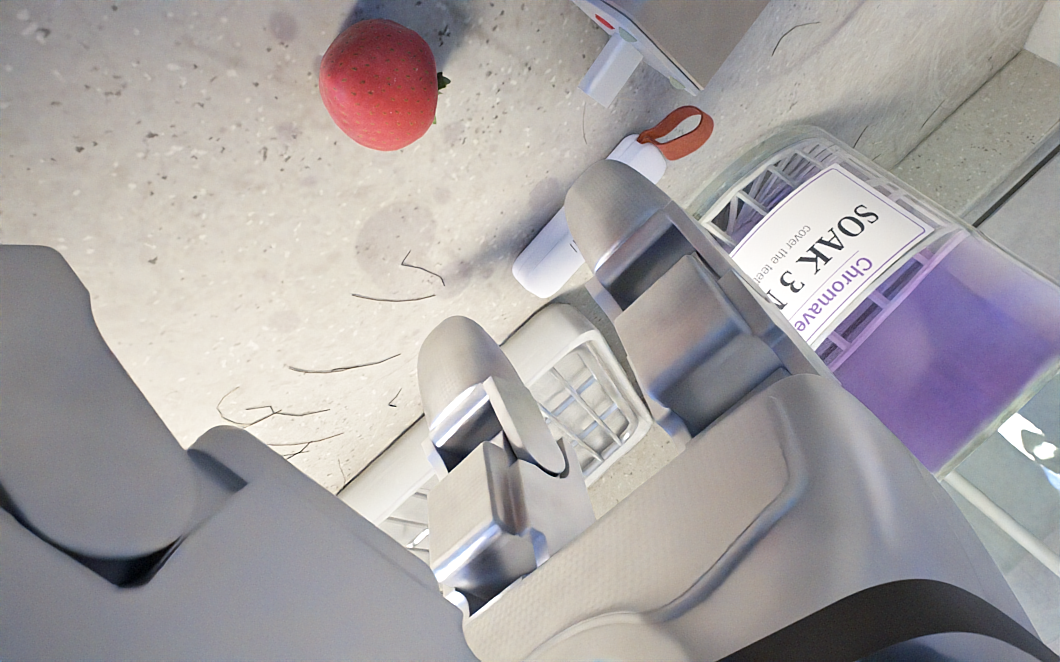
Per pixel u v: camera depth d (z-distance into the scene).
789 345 0.108
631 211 0.145
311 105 0.140
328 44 0.133
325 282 0.178
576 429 0.370
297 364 0.193
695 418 0.119
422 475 0.246
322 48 0.133
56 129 0.113
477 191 0.191
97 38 0.108
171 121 0.124
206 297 0.156
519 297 0.245
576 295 0.272
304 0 0.124
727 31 0.161
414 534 0.325
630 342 0.124
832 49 0.268
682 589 0.070
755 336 0.110
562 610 0.086
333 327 0.192
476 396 0.161
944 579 0.061
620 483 0.402
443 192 0.183
